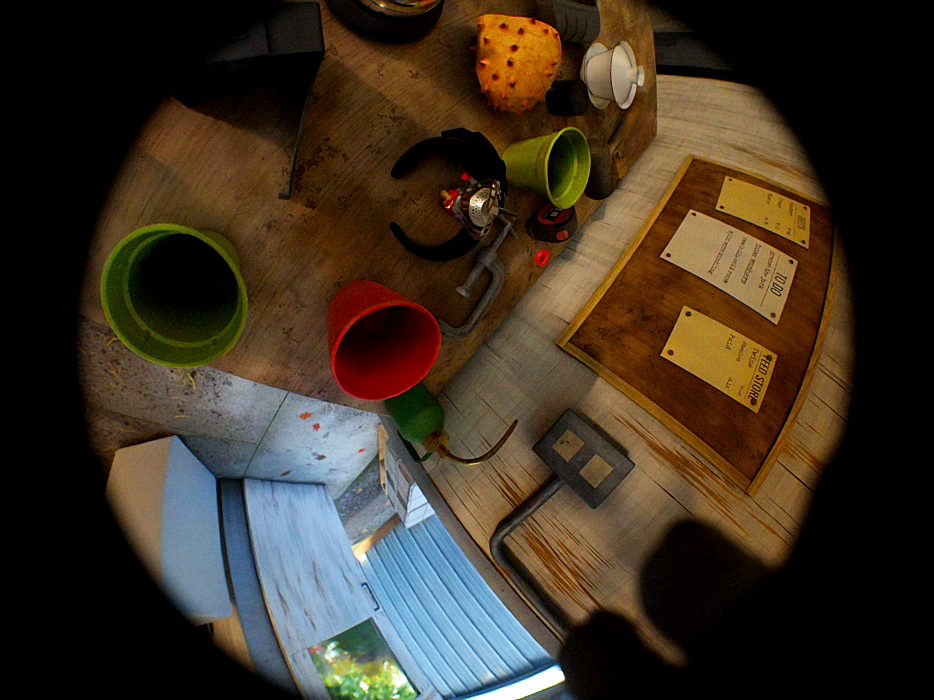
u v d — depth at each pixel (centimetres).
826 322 15.3
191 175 9.6
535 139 21.3
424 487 40.5
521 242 36.3
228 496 100.4
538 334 42.0
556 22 13.2
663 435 26.4
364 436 175.3
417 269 28.1
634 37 20.7
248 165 12.1
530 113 23.2
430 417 33.4
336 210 18.8
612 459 25.5
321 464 161.1
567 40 16.5
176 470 65.9
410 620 236.7
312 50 7.1
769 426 18.1
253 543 88.2
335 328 17.4
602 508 26.7
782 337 19.9
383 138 17.2
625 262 37.1
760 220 25.0
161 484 53.2
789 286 20.3
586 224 45.5
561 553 26.5
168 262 10.8
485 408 41.5
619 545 23.4
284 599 74.4
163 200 9.0
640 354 31.5
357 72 12.3
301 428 131.9
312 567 104.5
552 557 26.8
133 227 8.1
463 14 12.0
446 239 28.1
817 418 14.1
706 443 22.5
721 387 23.5
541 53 12.7
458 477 38.8
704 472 21.6
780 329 20.3
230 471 108.5
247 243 15.3
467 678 165.5
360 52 11.2
